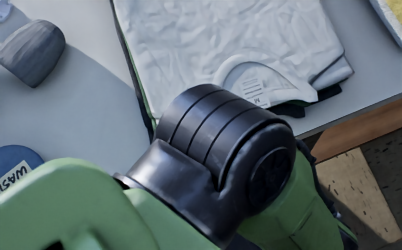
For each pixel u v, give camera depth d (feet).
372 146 6.031
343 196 5.918
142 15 3.144
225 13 3.157
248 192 1.905
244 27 3.136
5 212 1.091
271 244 2.413
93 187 1.115
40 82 3.157
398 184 5.939
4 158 3.034
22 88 3.231
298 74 3.076
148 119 3.142
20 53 3.082
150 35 3.123
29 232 1.097
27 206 1.096
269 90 3.069
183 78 3.075
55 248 1.193
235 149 1.864
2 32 3.307
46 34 3.121
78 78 3.240
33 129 3.177
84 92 3.221
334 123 3.227
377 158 6.002
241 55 3.103
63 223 1.106
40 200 1.100
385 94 3.199
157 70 3.077
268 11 3.147
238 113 1.935
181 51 3.110
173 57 3.101
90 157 3.139
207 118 1.946
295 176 2.105
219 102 1.985
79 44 3.285
